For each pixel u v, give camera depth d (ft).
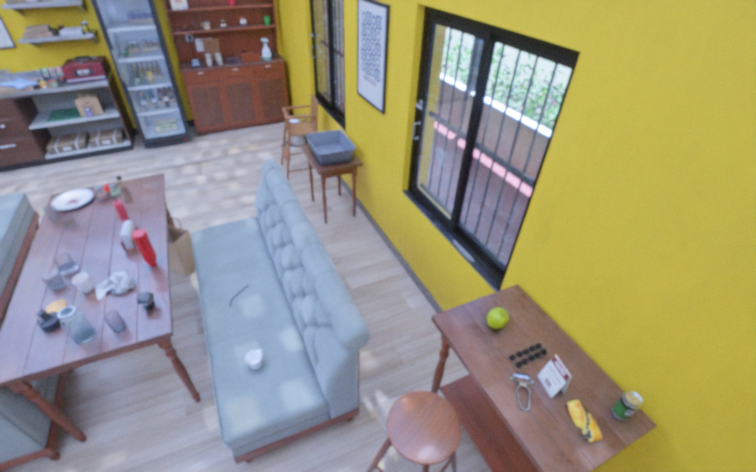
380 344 8.824
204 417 7.326
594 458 4.172
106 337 5.771
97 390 7.637
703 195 3.536
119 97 15.426
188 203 12.978
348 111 11.715
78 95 15.209
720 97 3.212
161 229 7.892
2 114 13.081
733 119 3.167
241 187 13.863
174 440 6.957
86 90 14.087
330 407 6.472
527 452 4.267
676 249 3.896
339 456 6.879
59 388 7.007
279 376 6.550
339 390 6.198
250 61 16.167
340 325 5.618
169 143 16.189
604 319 4.972
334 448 6.986
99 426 7.075
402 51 7.926
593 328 5.179
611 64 4.026
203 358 8.347
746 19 2.912
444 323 5.620
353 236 11.861
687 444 4.279
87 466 6.521
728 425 3.810
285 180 8.676
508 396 4.744
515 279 6.479
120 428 7.070
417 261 9.906
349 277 10.477
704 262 3.673
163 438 6.974
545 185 5.347
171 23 15.122
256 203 9.804
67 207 8.343
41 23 13.443
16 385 5.419
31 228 10.778
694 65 3.327
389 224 11.004
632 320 4.585
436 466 6.796
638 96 3.857
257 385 6.397
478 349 5.282
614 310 4.794
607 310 4.894
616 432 4.408
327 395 6.197
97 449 6.752
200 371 8.097
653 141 3.838
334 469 6.702
